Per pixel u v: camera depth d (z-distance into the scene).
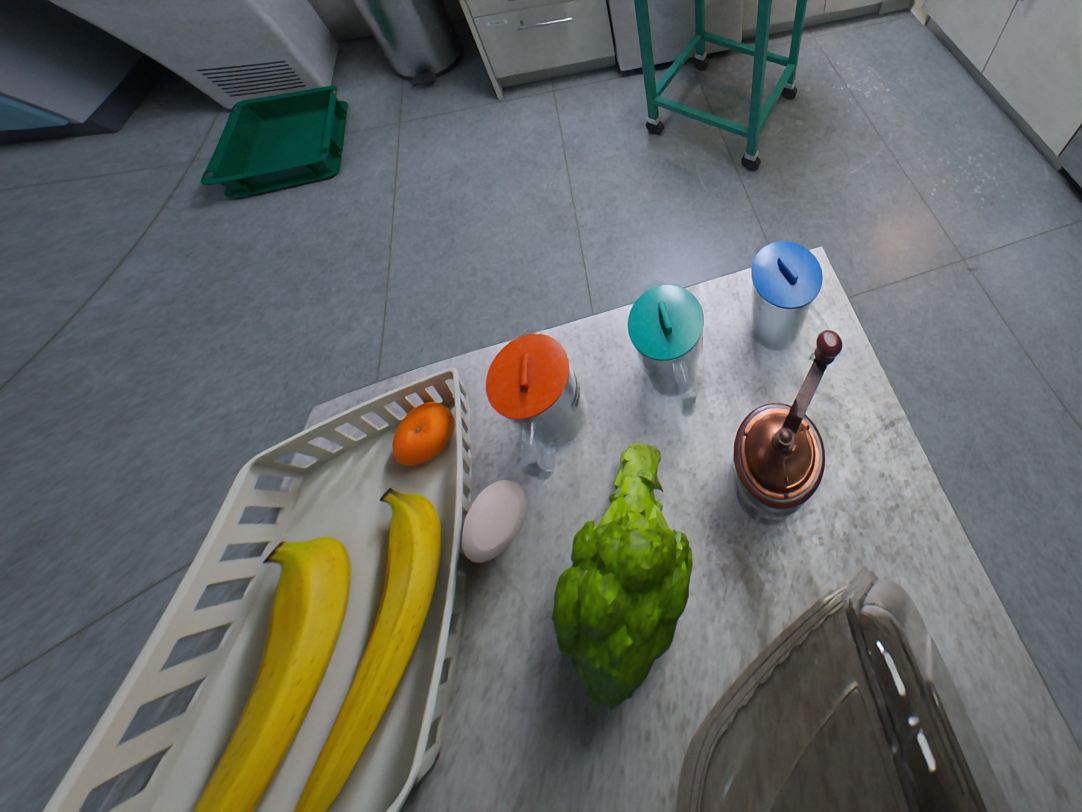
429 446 0.697
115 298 1.778
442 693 0.594
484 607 0.647
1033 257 1.877
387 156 2.104
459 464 0.649
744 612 0.639
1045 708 0.633
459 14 2.629
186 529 1.442
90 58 2.179
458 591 0.620
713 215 1.961
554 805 0.593
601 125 2.231
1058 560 1.381
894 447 0.740
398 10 2.120
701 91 2.372
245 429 1.535
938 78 2.455
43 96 2.048
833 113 2.302
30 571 1.457
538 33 2.151
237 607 0.659
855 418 0.763
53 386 1.654
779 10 2.463
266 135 2.157
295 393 1.572
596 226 1.922
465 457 0.685
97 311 1.759
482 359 0.804
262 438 1.518
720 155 2.141
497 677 0.623
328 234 1.881
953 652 0.638
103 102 2.169
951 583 0.663
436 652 0.633
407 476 0.712
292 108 2.201
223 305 1.737
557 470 0.715
